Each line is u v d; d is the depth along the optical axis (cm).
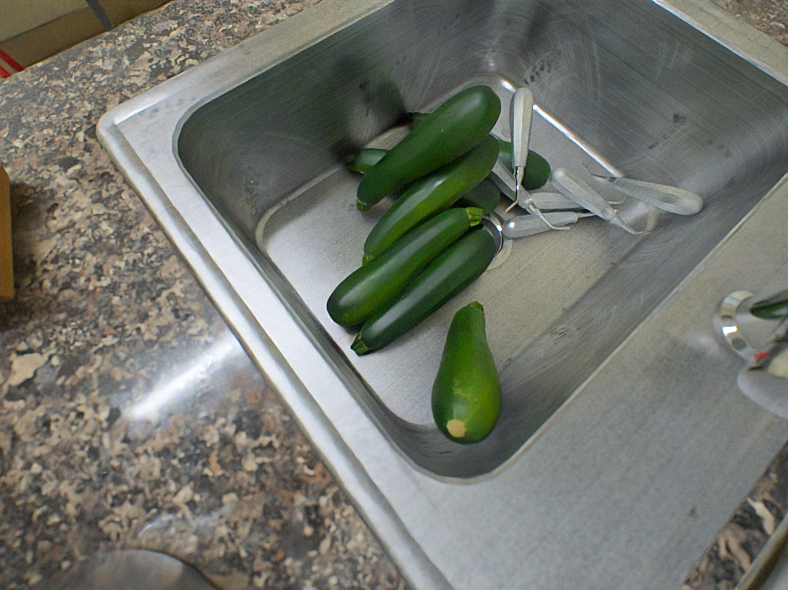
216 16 35.1
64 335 24.1
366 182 42.4
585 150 51.2
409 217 40.5
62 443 21.9
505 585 19.6
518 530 20.5
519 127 42.8
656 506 21.0
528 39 49.1
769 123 35.3
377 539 20.3
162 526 20.5
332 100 40.7
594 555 20.1
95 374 23.3
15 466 21.4
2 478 21.2
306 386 23.0
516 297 43.4
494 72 55.1
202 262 25.7
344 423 22.3
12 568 19.7
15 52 141.5
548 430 22.4
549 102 51.9
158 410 22.6
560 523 20.6
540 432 22.5
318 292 43.2
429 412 38.7
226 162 37.1
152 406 22.7
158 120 30.3
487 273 44.4
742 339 23.7
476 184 40.3
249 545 20.2
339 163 49.4
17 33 138.6
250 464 21.7
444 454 28.3
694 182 42.7
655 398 23.1
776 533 22.6
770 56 34.1
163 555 19.6
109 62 32.8
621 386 23.3
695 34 36.1
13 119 30.4
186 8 35.4
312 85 37.4
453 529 20.5
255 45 33.3
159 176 28.3
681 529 20.6
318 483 21.4
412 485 21.2
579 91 47.8
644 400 23.1
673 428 22.5
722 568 20.2
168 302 25.1
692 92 38.8
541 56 49.1
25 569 19.7
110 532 20.3
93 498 20.9
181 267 26.0
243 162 38.8
